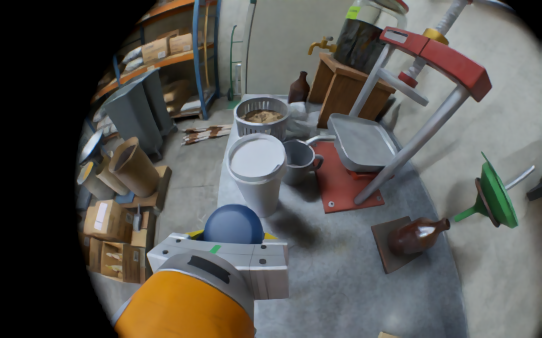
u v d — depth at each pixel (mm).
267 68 594
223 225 157
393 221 413
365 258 340
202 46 707
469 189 292
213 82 1390
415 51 146
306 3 316
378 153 343
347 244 344
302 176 353
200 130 1197
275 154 208
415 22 272
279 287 102
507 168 186
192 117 1291
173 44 406
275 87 718
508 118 156
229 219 164
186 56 589
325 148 469
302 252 301
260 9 284
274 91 740
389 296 303
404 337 245
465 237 299
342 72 345
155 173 674
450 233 347
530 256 109
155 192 687
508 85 122
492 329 129
